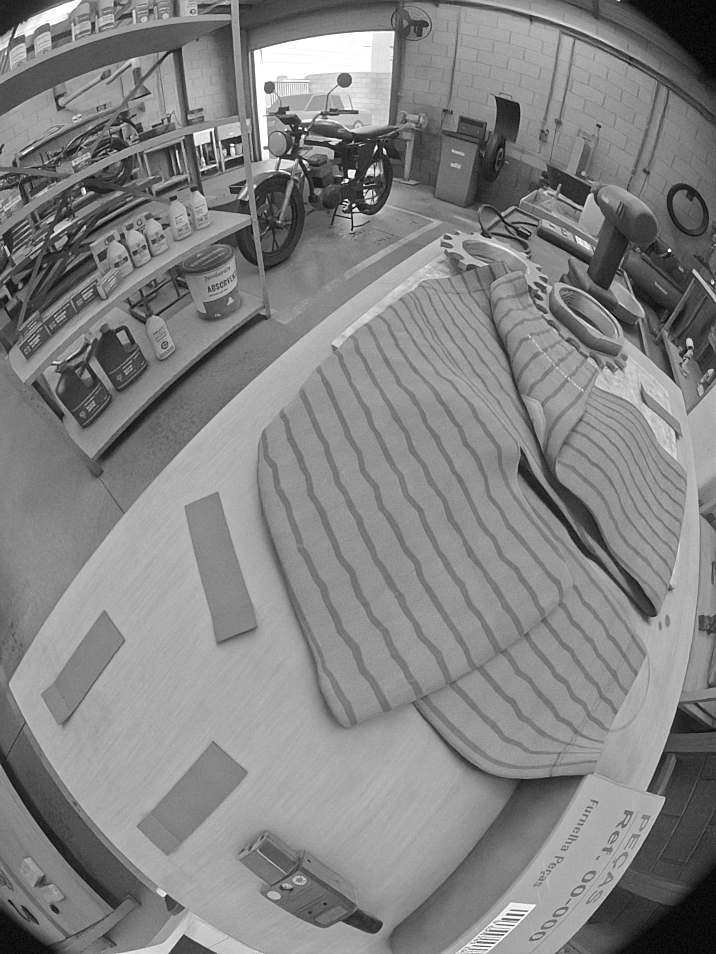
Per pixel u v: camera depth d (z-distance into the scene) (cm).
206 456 18.3
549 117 165.7
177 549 15.6
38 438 126.5
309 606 13.6
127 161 186.9
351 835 9.1
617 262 29.2
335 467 15.9
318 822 9.5
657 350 184.1
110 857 41.6
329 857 8.4
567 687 11.6
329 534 14.7
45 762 56.2
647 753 8.5
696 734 38.9
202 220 107.0
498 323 22.2
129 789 9.1
